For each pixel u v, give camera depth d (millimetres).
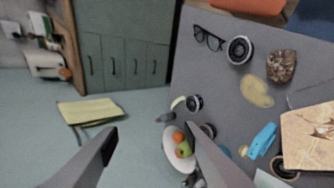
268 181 458
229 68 455
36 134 725
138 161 763
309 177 387
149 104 1261
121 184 643
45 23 1046
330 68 309
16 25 1024
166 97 1463
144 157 794
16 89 948
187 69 567
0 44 1029
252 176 498
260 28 374
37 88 1015
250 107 443
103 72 1124
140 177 694
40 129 755
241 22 400
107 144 83
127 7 1036
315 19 521
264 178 464
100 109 920
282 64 328
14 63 1116
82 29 915
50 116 844
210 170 74
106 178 646
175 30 1503
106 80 1168
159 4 1189
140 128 977
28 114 811
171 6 1272
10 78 1021
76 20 876
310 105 347
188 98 541
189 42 529
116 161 727
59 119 844
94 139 84
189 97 550
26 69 1169
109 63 1124
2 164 576
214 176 69
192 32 510
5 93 892
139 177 693
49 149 681
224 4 705
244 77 432
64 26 909
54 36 884
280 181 433
